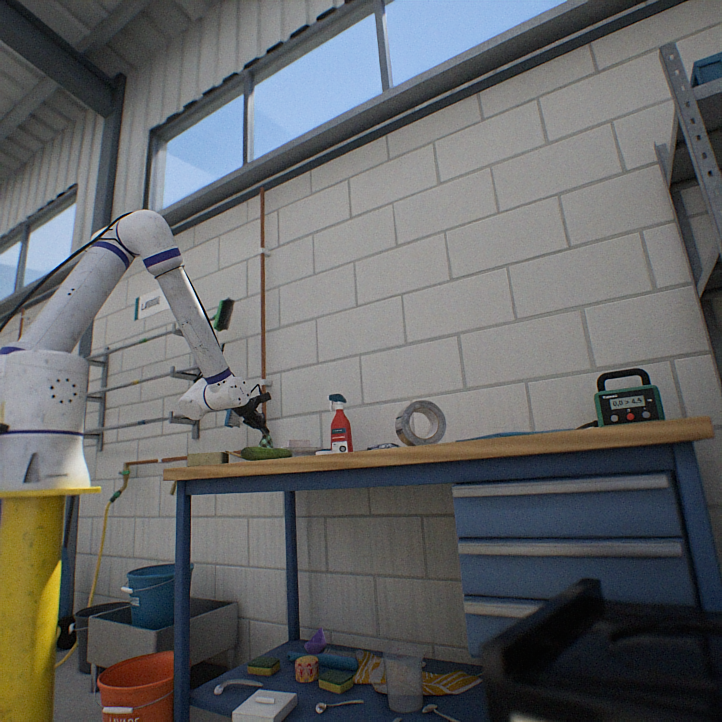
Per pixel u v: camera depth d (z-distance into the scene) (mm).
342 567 1829
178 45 3419
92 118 3979
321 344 2090
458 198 1864
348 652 1630
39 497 868
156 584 1879
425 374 1797
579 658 542
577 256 1579
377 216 2062
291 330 2203
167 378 2632
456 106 1951
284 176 2425
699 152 1026
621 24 1635
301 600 1898
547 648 628
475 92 1908
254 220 2494
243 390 1492
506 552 922
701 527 774
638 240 1486
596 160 1603
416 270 1905
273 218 2416
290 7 2777
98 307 1262
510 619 916
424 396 1783
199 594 2201
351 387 1965
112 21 3257
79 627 2055
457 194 1869
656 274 1440
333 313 2091
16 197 4600
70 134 4169
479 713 1153
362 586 1769
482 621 943
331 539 1879
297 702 1279
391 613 1688
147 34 3483
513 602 916
